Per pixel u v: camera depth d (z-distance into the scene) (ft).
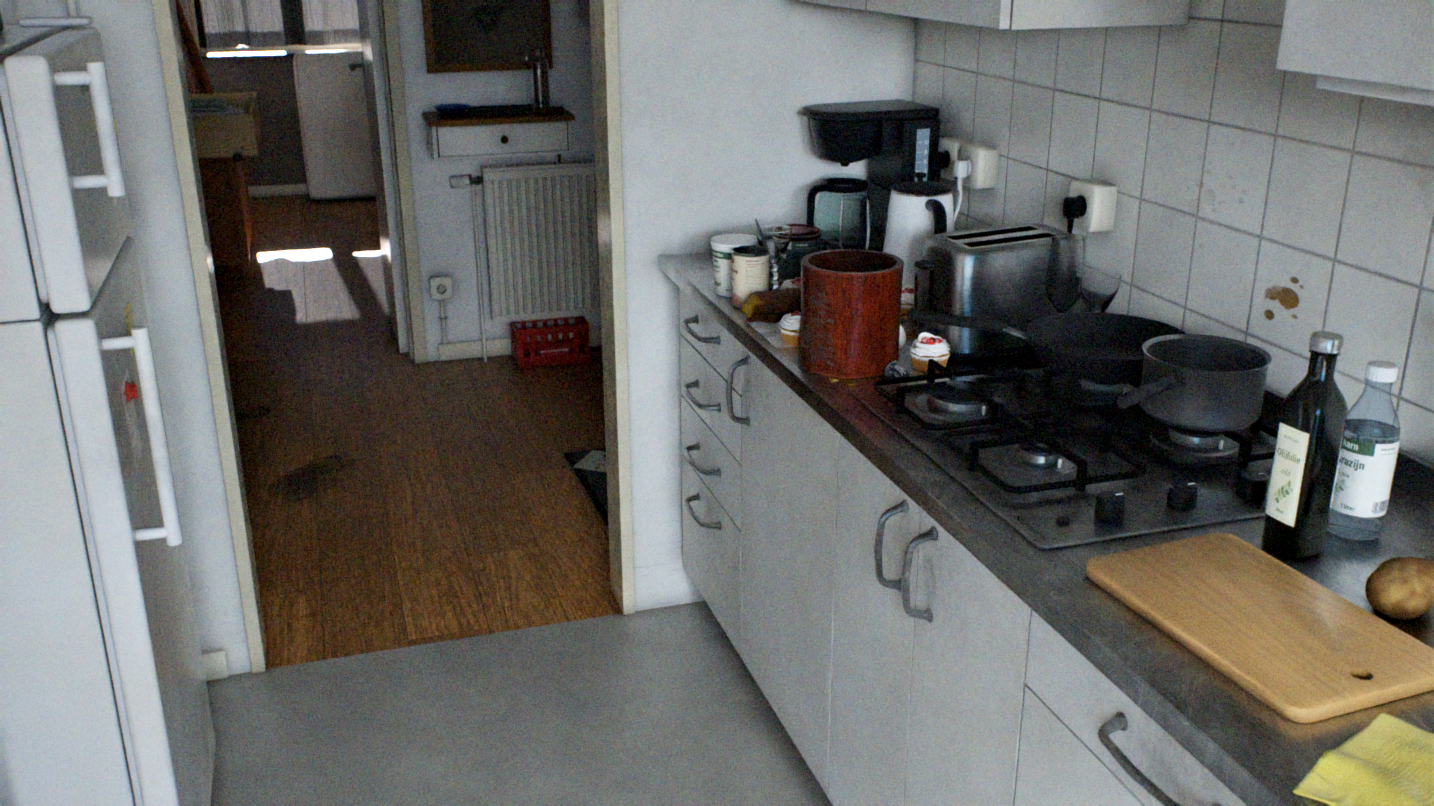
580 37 15.861
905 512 6.127
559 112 15.355
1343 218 5.809
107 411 6.001
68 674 6.344
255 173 26.666
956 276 7.075
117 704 6.510
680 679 9.595
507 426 14.466
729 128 9.440
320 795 8.341
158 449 6.224
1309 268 6.039
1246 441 5.707
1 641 6.195
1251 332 6.463
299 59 25.686
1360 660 4.199
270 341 17.474
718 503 9.259
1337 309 5.900
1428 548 5.061
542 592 10.857
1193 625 4.409
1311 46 4.434
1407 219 5.472
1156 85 6.974
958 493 5.563
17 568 6.103
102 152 5.736
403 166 15.704
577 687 9.501
